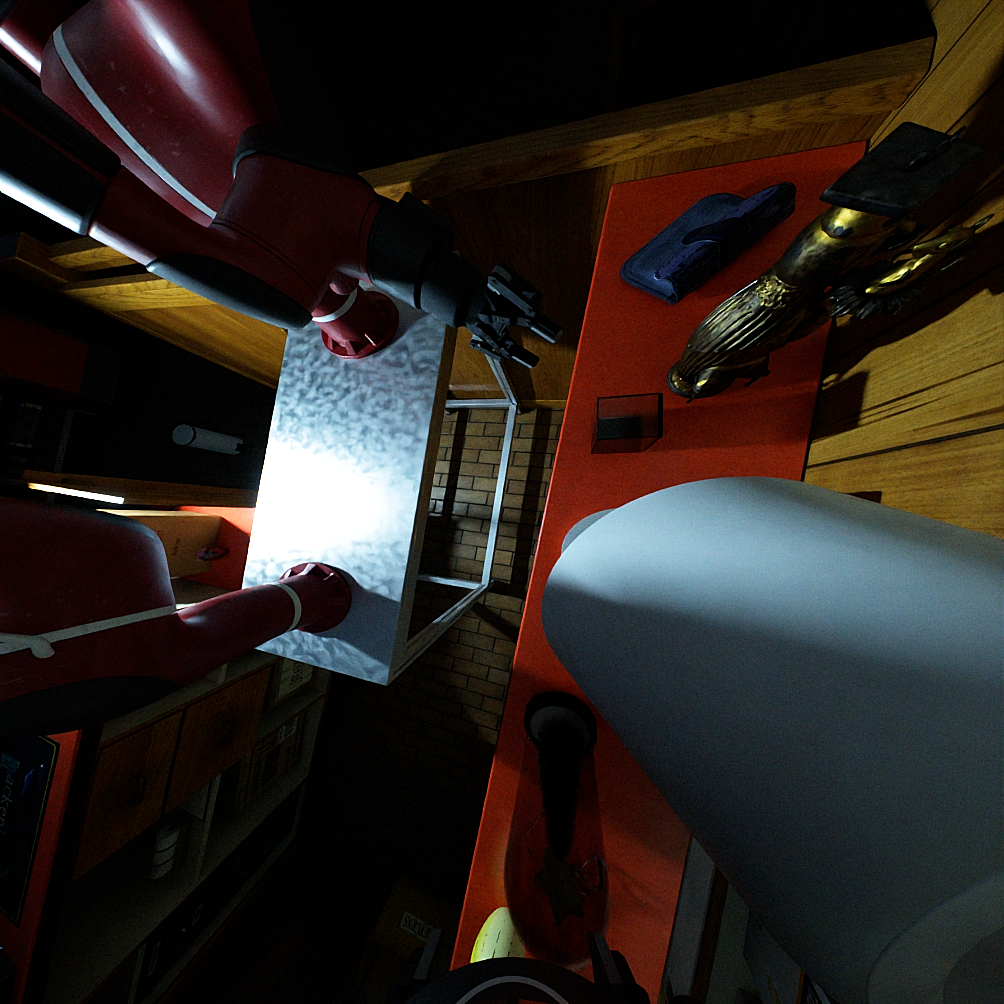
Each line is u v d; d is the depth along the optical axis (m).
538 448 1.341
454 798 1.335
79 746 0.637
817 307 0.232
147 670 0.275
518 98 1.486
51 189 0.162
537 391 1.178
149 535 0.316
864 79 0.304
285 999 1.168
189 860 0.994
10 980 0.624
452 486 1.440
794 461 0.348
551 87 1.442
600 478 0.404
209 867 1.034
